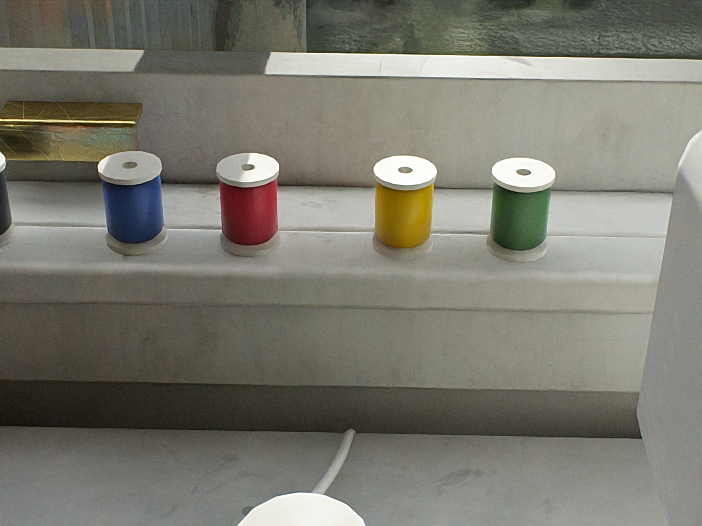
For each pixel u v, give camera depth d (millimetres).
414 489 628
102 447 653
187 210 672
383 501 620
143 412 727
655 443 365
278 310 668
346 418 727
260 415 727
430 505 618
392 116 678
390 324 671
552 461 648
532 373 687
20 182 697
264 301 630
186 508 614
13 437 659
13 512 610
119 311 670
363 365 686
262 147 690
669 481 348
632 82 666
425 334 674
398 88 669
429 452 653
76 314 671
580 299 626
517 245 626
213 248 638
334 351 681
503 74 671
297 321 671
